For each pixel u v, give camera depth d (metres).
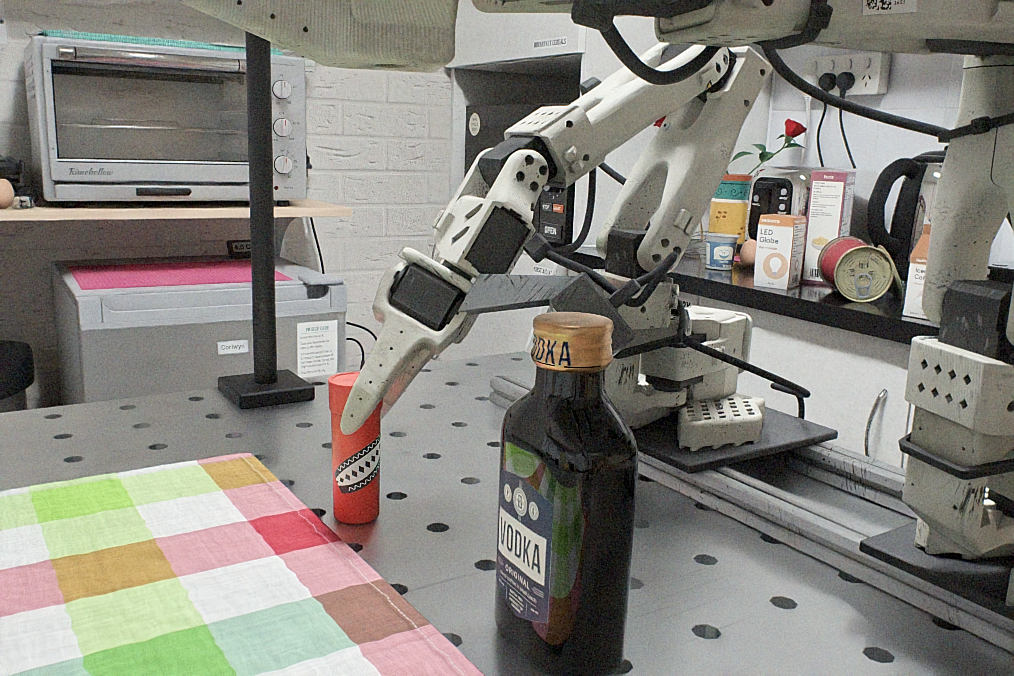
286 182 1.856
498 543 0.372
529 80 2.460
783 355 1.438
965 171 0.362
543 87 2.487
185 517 0.482
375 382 0.451
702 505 0.531
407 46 0.268
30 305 1.954
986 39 0.307
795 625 0.396
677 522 0.501
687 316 0.552
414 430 0.643
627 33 1.893
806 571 0.448
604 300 0.439
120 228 2.019
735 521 0.505
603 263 1.791
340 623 0.383
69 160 1.631
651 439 0.559
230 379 0.714
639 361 0.558
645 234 0.524
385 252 2.369
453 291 0.459
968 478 0.353
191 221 2.094
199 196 1.759
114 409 0.666
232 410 0.674
